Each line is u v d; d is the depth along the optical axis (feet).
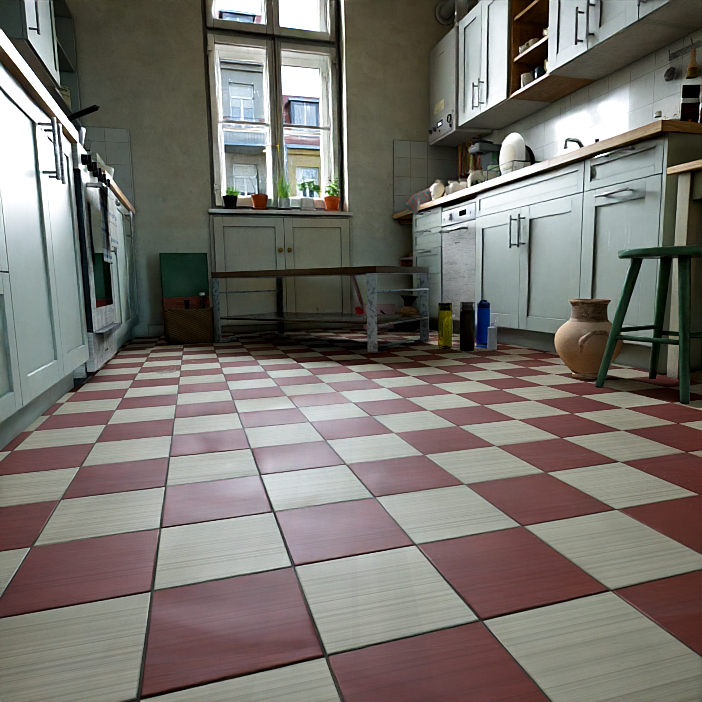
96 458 3.686
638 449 3.650
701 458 3.446
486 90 11.018
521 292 8.938
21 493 3.082
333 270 8.972
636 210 6.587
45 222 4.760
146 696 1.543
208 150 12.477
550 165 7.852
